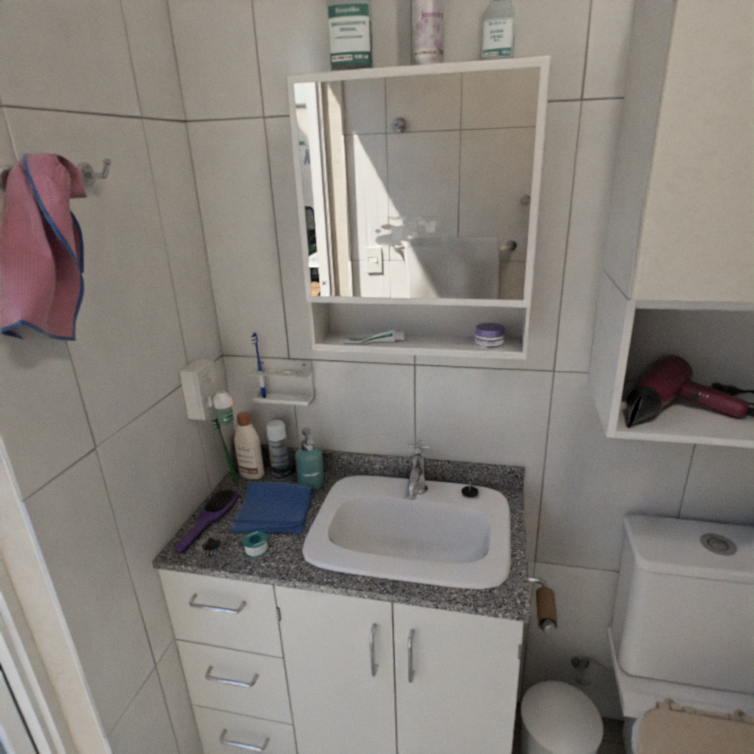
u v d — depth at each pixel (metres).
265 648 1.224
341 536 1.296
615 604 1.406
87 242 0.946
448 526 1.326
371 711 1.229
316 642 1.179
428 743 1.229
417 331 1.282
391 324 1.290
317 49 1.102
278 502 1.337
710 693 1.288
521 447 1.351
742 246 0.827
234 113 1.187
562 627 1.545
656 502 1.330
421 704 1.183
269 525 1.264
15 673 0.979
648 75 0.851
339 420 1.437
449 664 1.117
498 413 1.329
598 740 1.341
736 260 0.836
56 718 1.047
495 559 1.128
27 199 0.760
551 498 1.390
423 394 1.353
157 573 1.202
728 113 0.766
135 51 1.043
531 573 1.495
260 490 1.362
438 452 1.409
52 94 0.857
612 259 1.046
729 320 1.116
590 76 1.019
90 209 0.949
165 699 1.260
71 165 0.781
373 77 0.972
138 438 1.113
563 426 1.306
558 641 1.568
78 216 0.923
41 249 0.790
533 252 1.029
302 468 1.374
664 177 0.813
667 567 1.177
